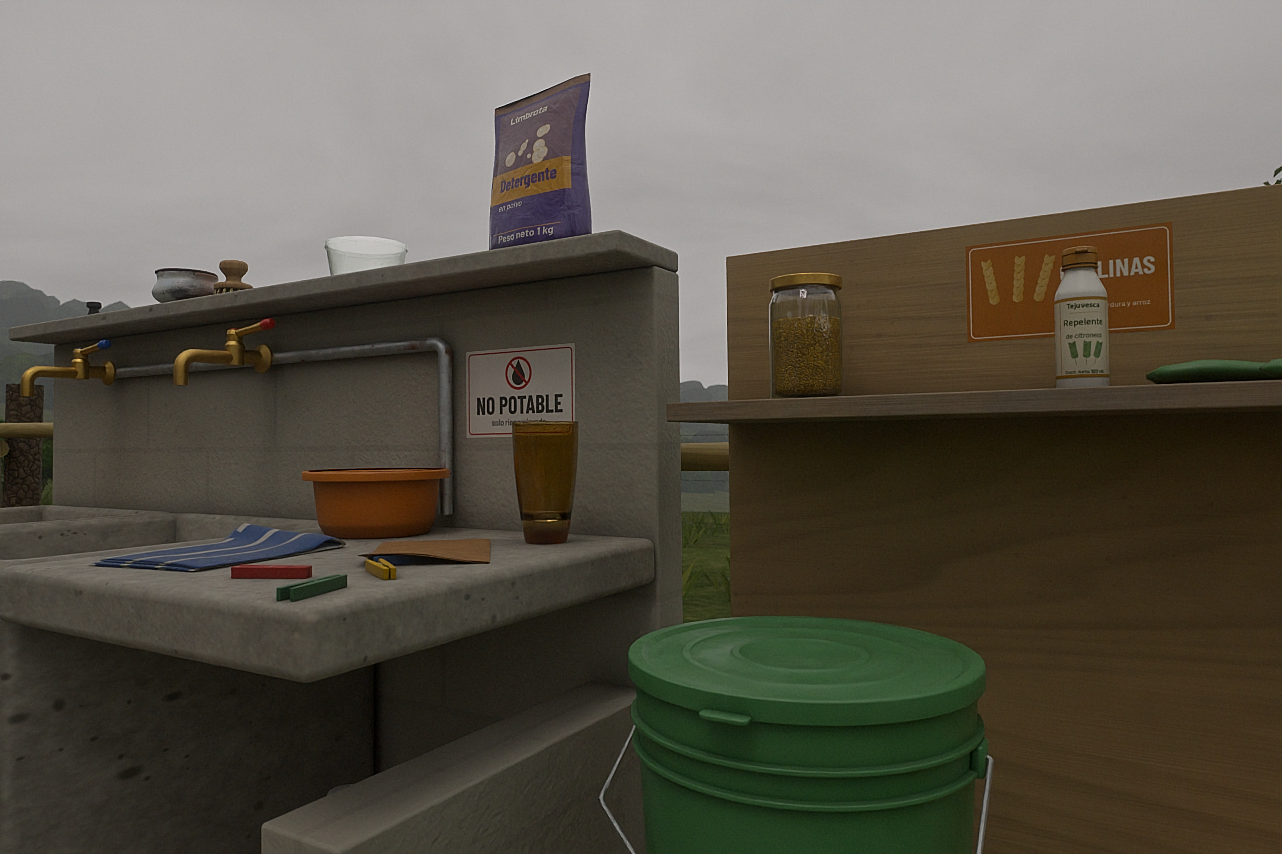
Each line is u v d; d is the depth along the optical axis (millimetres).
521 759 890
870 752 628
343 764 1310
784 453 1089
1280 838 823
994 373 963
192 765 1105
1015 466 950
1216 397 712
